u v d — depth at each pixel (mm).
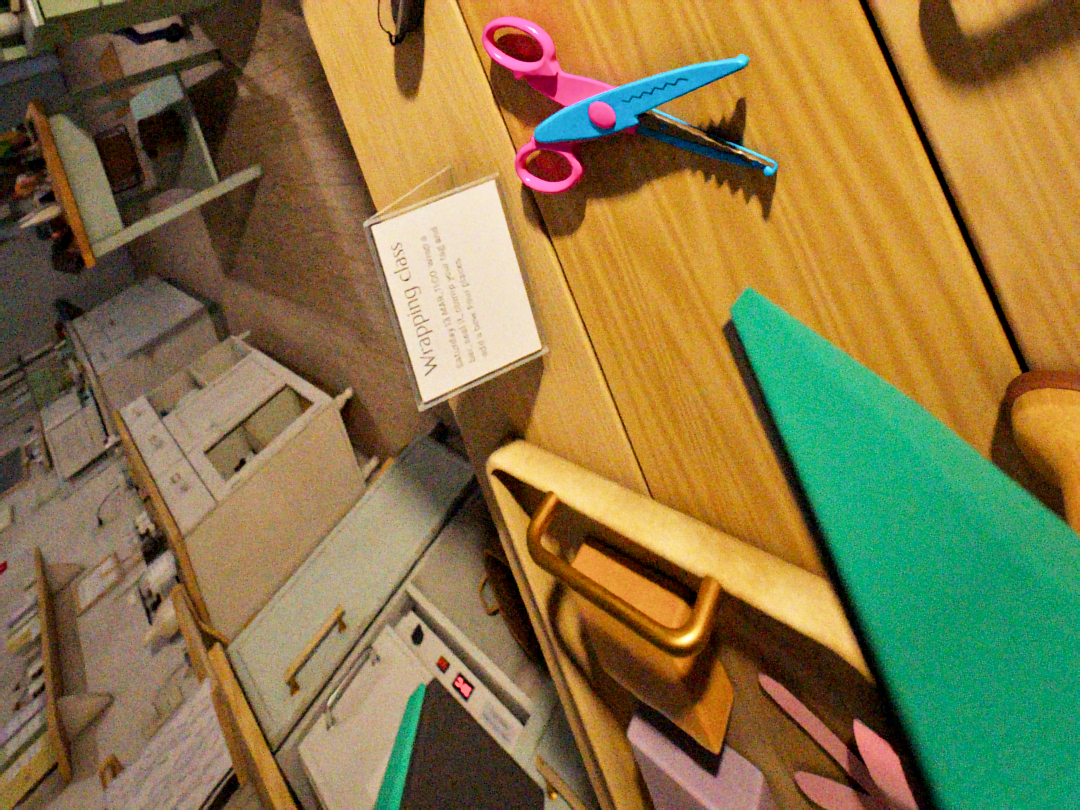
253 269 3086
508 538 388
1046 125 141
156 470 2308
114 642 2075
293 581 1489
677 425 253
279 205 2541
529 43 262
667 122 212
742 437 230
